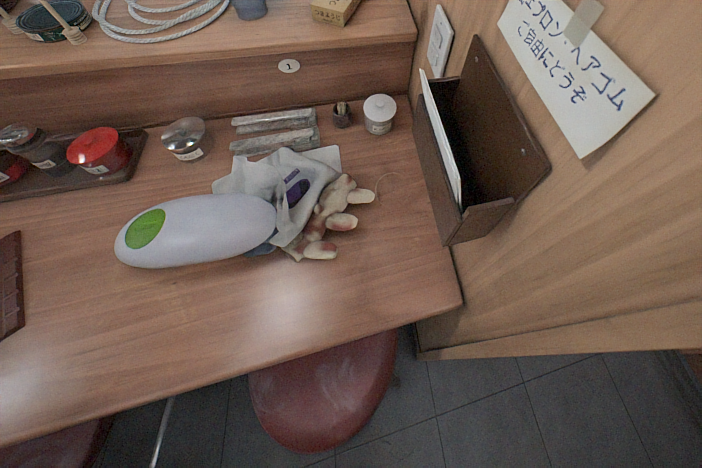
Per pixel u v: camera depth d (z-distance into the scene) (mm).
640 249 193
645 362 1084
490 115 354
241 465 856
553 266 281
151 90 609
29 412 394
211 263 519
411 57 718
